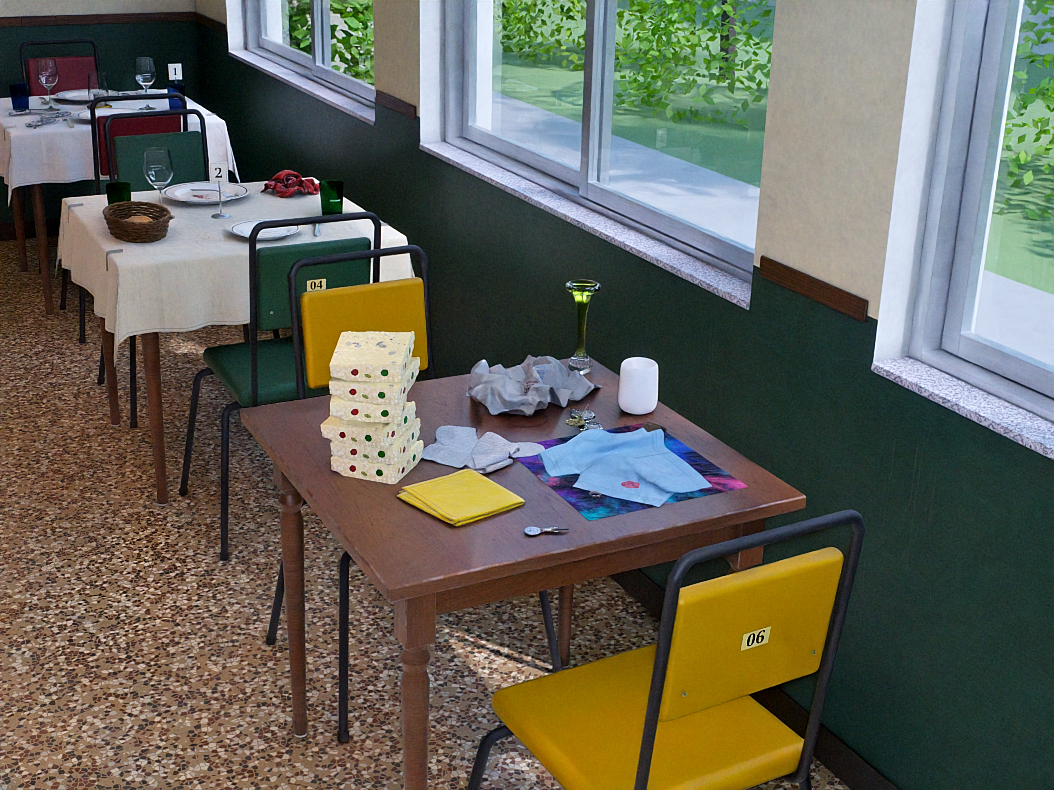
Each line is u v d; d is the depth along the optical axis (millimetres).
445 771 2938
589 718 2325
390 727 3079
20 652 3323
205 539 3879
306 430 2706
